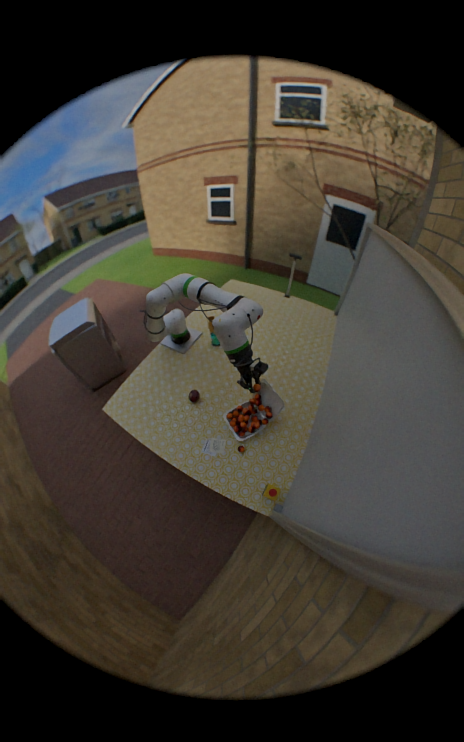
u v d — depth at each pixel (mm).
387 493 217
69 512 1187
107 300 3454
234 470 882
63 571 482
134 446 1739
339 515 317
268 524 910
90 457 1610
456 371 154
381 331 514
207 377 1205
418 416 227
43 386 2119
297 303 1719
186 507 1429
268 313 1602
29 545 414
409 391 280
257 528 1068
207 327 1484
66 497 1281
